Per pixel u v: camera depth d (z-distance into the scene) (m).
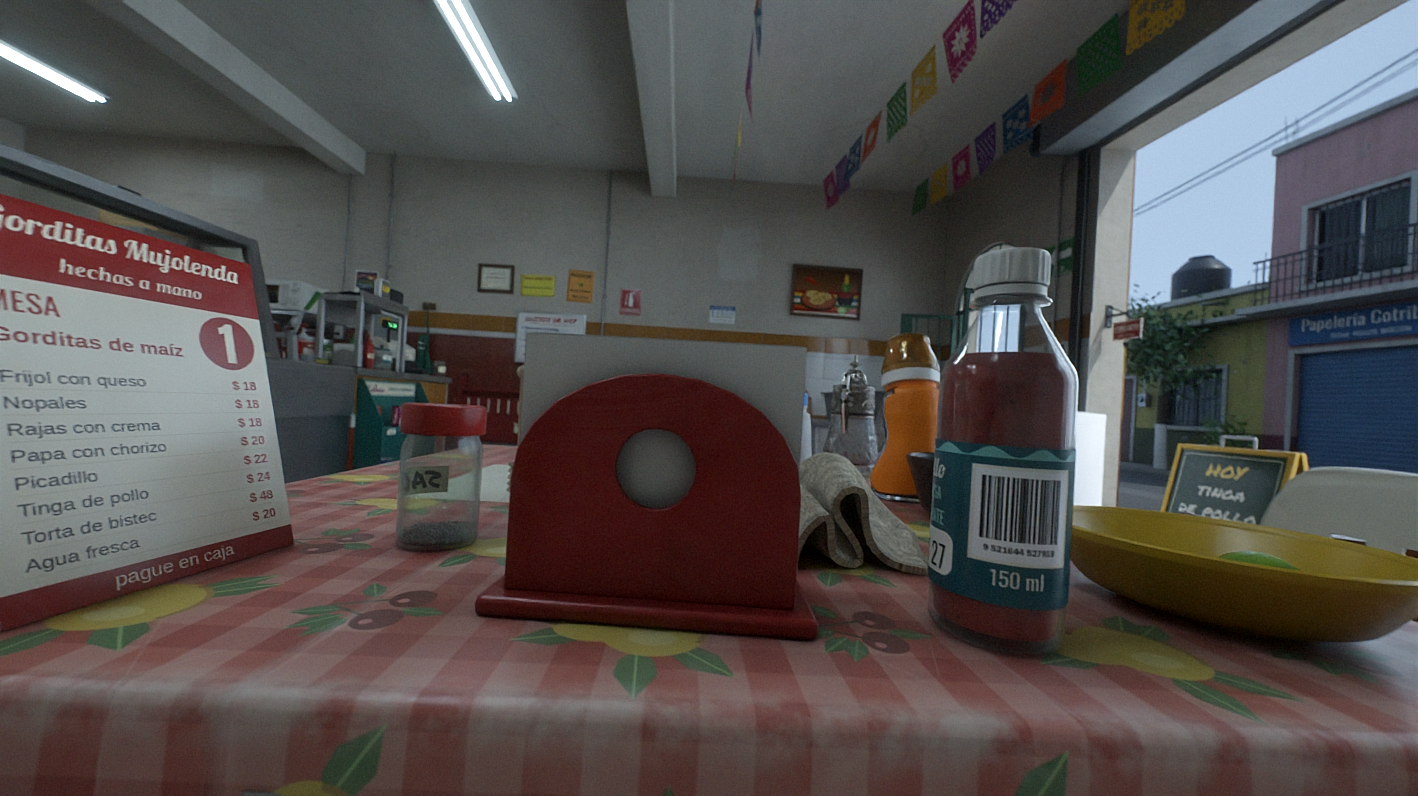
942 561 0.205
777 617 0.192
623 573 0.202
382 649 0.167
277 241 4.740
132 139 4.705
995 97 3.410
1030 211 3.749
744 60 3.194
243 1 2.946
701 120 3.898
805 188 4.899
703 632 0.193
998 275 0.203
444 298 4.785
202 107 4.143
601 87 3.559
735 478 0.200
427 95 3.783
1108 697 0.164
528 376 0.212
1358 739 0.150
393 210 4.775
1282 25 2.138
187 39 3.048
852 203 4.912
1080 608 0.243
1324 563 0.257
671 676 0.161
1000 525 0.189
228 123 4.380
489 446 0.803
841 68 3.214
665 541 0.201
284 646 0.165
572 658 0.168
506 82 3.486
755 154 4.372
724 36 2.996
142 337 0.216
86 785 0.134
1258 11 2.056
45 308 0.188
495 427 4.713
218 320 0.250
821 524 0.283
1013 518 0.187
